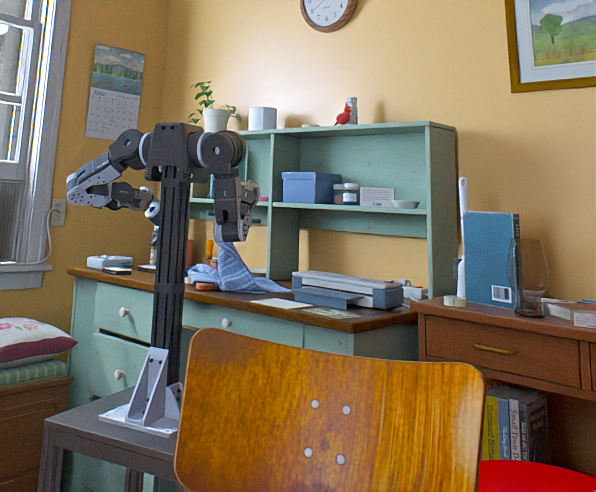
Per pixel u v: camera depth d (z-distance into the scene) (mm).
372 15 2427
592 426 1648
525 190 1924
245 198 1844
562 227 1835
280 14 2760
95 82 2916
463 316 1560
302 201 2263
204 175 1822
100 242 2856
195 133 1804
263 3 2844
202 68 3048
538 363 1445
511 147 1976
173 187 1796
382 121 2311
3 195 2631
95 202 1932
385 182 2214
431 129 1970
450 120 2131
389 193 2098
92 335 2299
